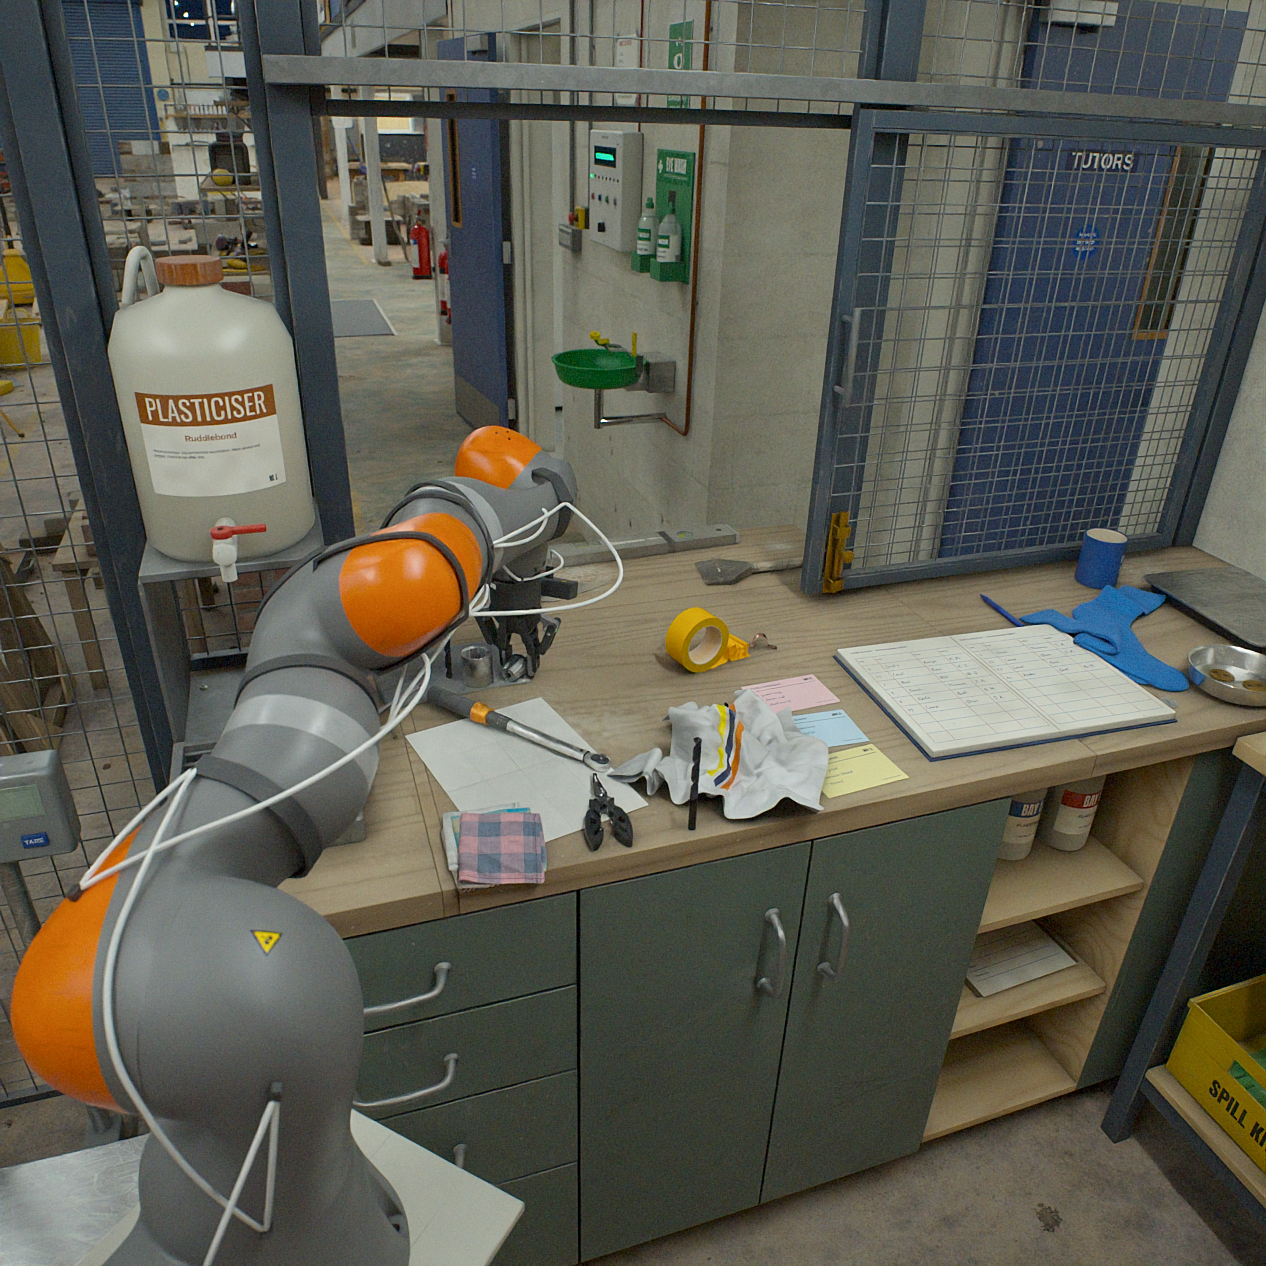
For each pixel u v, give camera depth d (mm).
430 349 7775
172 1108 663
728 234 2673
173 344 1082
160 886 707
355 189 13780
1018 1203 1744
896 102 1399
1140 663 1579
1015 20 2545
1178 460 1924
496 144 4732
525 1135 1349
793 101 2566
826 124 1439
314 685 861
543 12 3967
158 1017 644
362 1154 893
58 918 706
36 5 1074
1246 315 1842
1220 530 2014
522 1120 1332
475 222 5143
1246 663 1574
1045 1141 1854
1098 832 1708
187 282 1110
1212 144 1608
